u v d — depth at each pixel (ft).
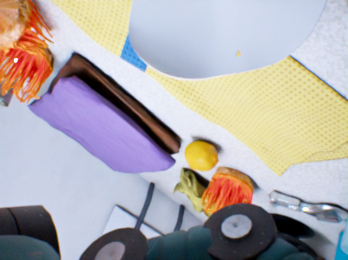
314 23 0.635
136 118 1.626
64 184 2.420
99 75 1.499
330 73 0.916
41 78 1.570
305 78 0.967
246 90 1.130
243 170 1.729
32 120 2.323
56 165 2.397
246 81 1.095
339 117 1.037
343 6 0.738
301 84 0.993
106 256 0.198
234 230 0.187
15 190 2.218
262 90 1.090
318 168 1.367
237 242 0.180
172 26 0.825
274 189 1.751
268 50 0.706
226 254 0.175
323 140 1.152
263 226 0.184
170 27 0.827
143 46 0.842
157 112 1.622
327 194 1.523
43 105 1.819
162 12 0.822
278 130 1.255
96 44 1.353
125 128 1.596
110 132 1.746
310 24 0.640
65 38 1.428
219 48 0.786
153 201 2.872
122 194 2.697
